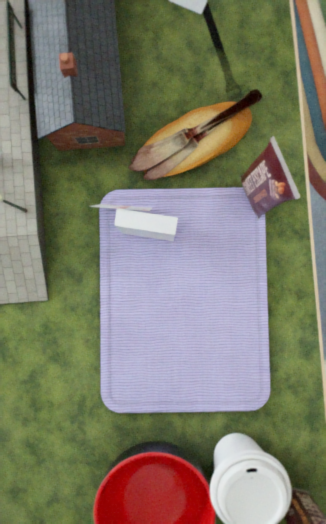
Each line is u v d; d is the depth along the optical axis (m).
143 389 0.522
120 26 0.543
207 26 0.543
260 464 0.427
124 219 0.438
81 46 0.442
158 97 0.539
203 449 0.524
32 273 0.516
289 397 0.526
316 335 0.529
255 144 0.537
